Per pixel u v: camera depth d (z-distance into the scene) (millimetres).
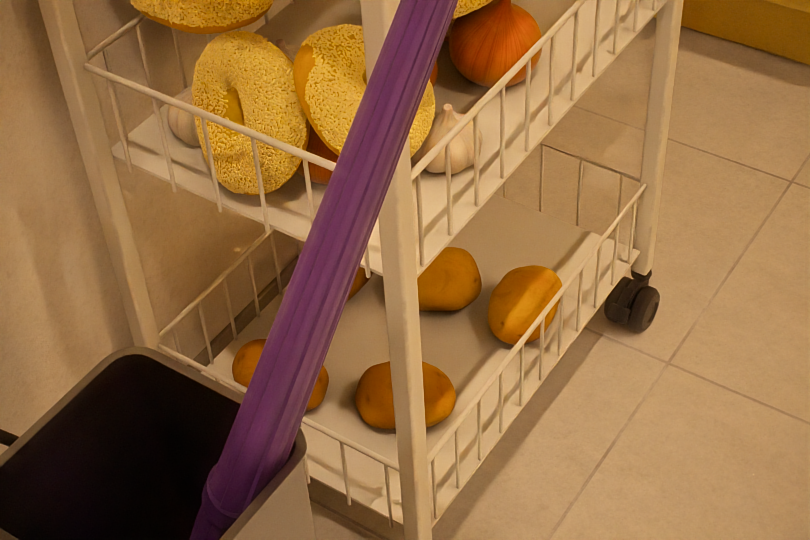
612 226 1249
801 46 1705
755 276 1453
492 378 1123
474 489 1269
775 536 1216
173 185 991
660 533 1224
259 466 821
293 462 827
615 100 1687
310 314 707
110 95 964
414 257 881
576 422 1321
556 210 1545
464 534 1234
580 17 1128
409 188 838
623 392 1346
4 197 996
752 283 1446
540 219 1393
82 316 1128
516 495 1262
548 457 1292
